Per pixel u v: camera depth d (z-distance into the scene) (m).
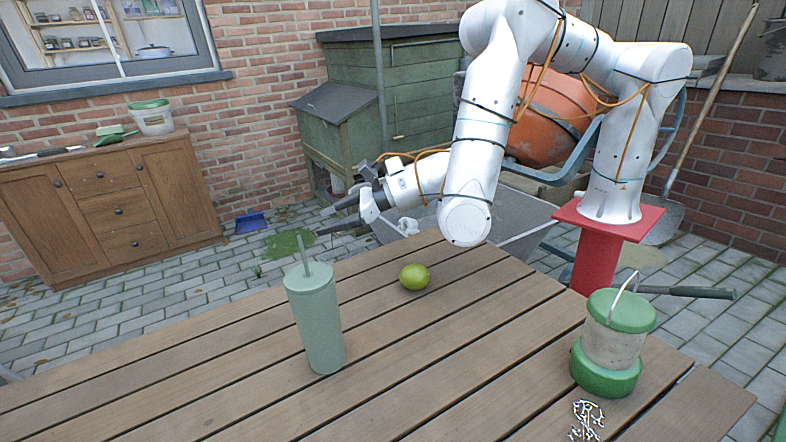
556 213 1.031
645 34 2.373
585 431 0.530
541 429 0.538
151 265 2.442
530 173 1.559
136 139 2.203
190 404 0.622
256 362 0.692
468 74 0.671
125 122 2.375
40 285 2.331
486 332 0.717
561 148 1.523
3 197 1.935
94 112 2.277
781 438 1.148
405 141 2.444
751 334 1.558
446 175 0.721
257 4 2.486
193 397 0.634
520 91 1.506
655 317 0.510
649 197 2.164
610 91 0.877
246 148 2.817
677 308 1.722
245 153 2.828
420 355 0.676
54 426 0.612
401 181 0.800
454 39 2.301
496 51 0.635
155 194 2.284
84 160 2.039
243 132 2.760
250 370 0.676
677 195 2.256
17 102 2.058
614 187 0.923
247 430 0.572
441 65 2.352
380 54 1.996
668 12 2.232
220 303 2.024
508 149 1.614
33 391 0.673
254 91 2.688
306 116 2.674
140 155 2.162
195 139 2.620
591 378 0.566
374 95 2.211
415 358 0.671
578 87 1.458
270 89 2.740
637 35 2.414
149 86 2.330
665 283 1.884
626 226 0.940
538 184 2.576
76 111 2.233
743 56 2.008
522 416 0.557
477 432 0.541
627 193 0.921
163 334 0.780
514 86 0.649
